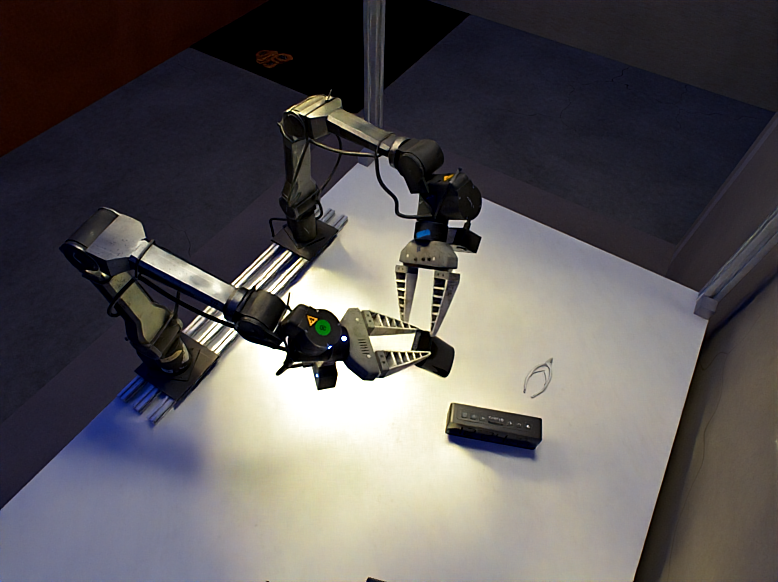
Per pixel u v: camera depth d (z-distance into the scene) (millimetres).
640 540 932
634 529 943
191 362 1082
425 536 923
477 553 910
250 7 3778
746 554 718
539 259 1328
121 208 2543
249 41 3538
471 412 994
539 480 990
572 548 920
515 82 3347
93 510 929
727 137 3075
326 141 2883
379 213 1407
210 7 3472
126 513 928
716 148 3006
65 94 2889
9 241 2391
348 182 1477
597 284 1285
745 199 1687
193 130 2931
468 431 1005
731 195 1908
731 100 3317
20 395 1940
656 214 2653
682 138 3052
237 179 2698
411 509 950
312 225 1262
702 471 985
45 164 2717
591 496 975
